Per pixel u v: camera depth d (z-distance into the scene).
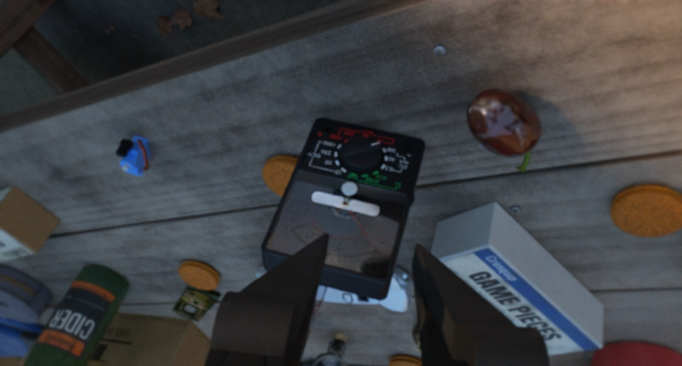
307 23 0.388
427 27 0.345
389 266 0.349
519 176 0.419
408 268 0.543
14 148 0.571
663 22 0.305
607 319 0.519
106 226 0.642
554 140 0.383
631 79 0.335
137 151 0.488
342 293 0.557
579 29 0.320
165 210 0.582
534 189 0.422
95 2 1.507
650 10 0.302
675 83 0.329
